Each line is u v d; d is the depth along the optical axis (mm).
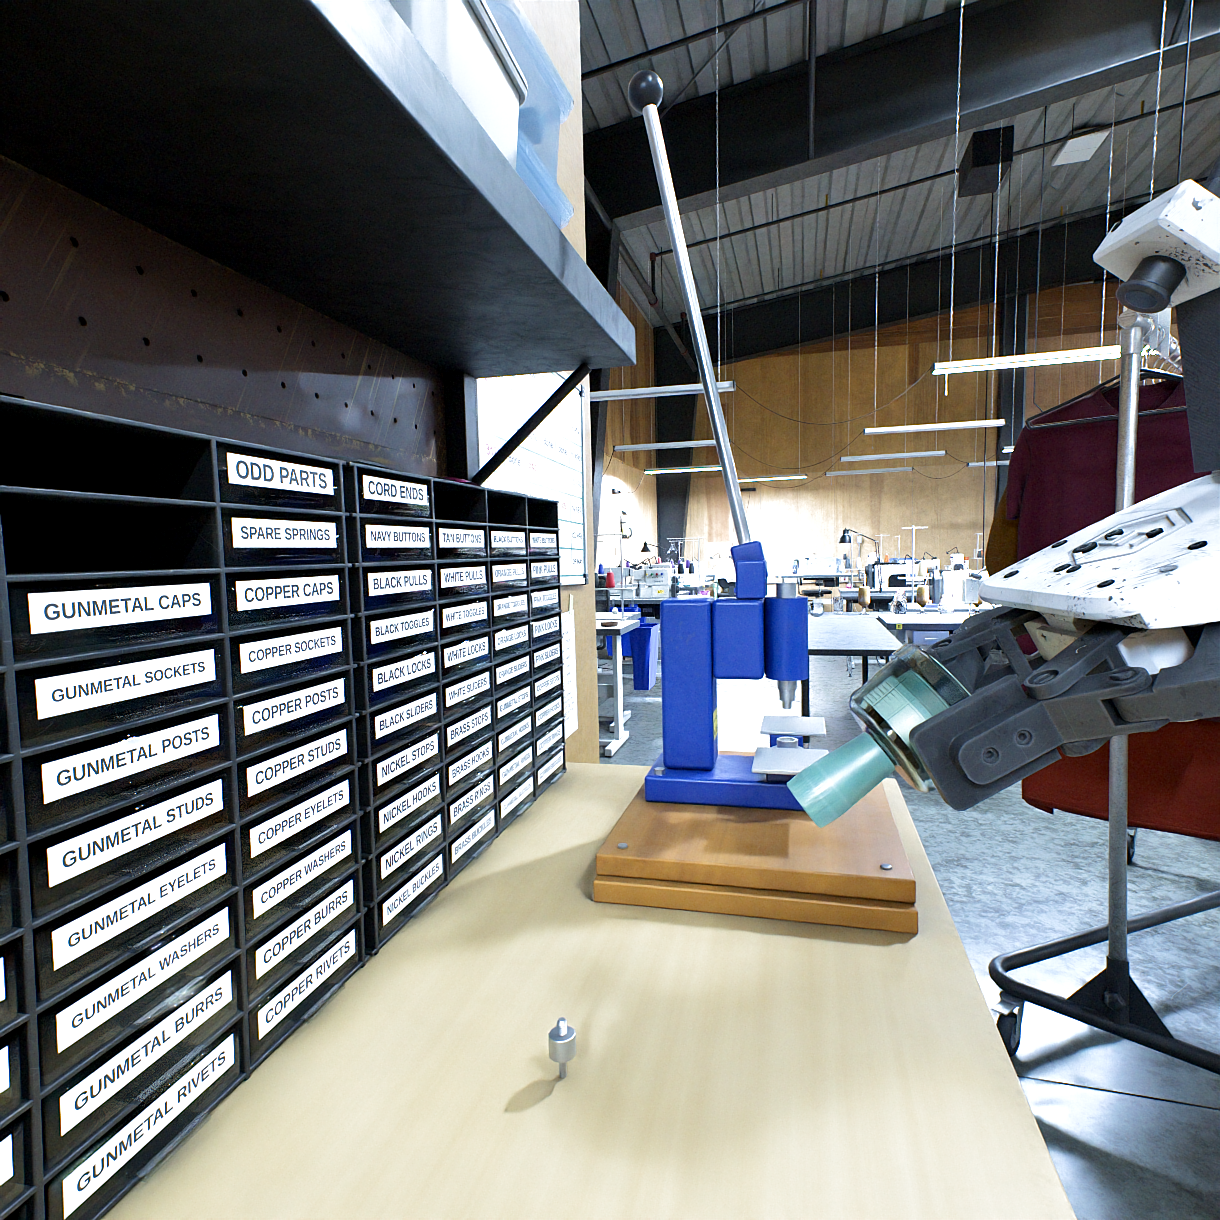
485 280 701
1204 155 9981
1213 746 1682
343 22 381
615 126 7054
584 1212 357
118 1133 373
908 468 11090
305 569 503
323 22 368
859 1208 357
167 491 434
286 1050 478
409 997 528
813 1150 390
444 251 634
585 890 682
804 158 6801
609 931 609
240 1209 367
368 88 417
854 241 10687
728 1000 514
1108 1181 1486
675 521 13300
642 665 5071
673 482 13254
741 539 794
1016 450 1821
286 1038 490
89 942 356
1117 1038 1891
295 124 450
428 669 665
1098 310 11782
